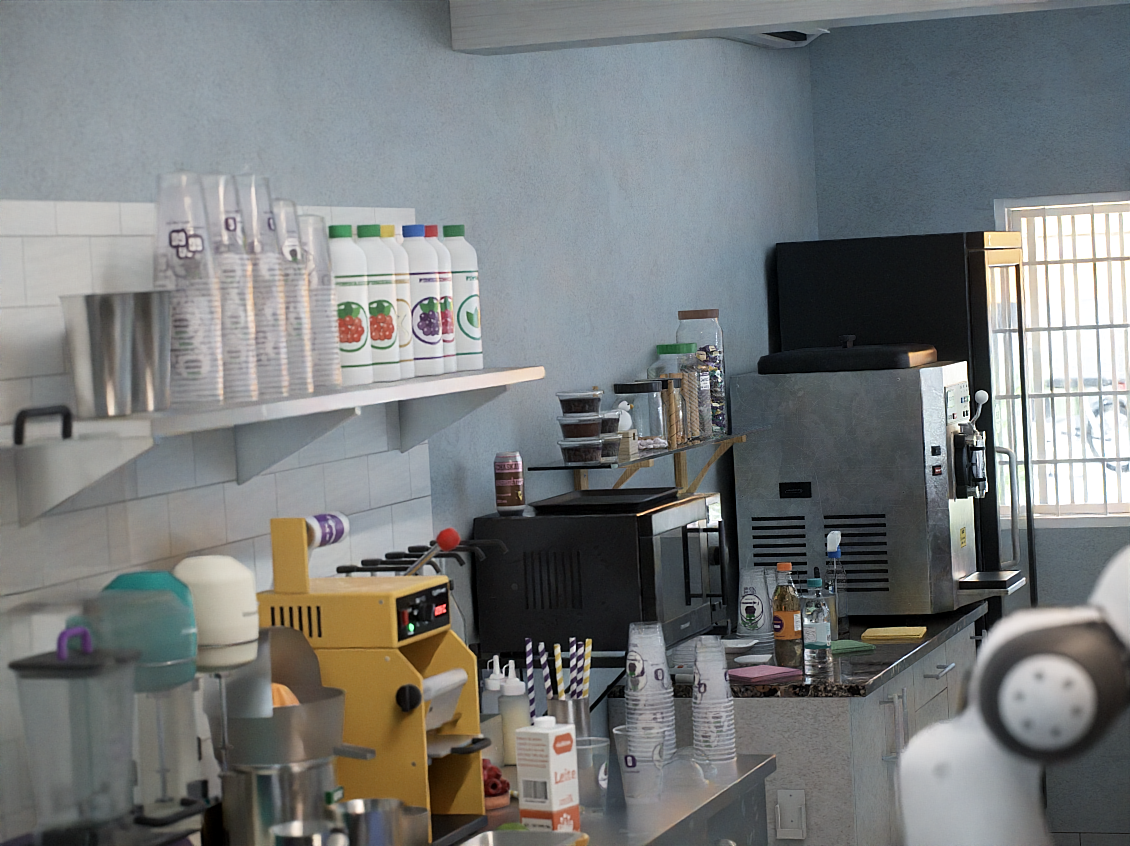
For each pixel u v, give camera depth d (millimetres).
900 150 8390
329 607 4477
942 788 2163
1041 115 8249
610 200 6592
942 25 8327
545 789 4477
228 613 4041
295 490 4869
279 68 4875
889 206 8410
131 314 3955
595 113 6510
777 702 6298
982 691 2115
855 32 8412
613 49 6655
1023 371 8182
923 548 7157
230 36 4696
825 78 8450
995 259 7805
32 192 4058
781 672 6398
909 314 7736
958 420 7334
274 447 4627
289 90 4911
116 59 4314
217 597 4038
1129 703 2116
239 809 4232
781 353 7317
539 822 4488
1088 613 2161
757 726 6316
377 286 4834
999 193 8302
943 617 7322
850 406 7196
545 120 6179
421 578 4627
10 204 3993
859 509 7205
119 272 4293
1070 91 8217
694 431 6693
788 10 5429
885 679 6420
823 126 8461
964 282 7682
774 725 6303
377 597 4448
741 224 7669
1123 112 8172
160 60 4452
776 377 7254
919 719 6937
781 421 7257
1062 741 2092
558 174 6248
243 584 4058
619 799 4893
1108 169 8195
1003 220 8318
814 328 7825
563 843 4204
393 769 4457
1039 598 8335
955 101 8328
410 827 4216
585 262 6402
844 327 7797
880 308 7761
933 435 7161
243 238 4318
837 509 7223
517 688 5300
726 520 7423
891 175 8403
